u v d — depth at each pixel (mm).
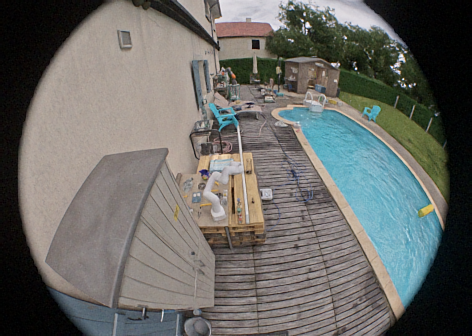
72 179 468
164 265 590
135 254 410
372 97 9760
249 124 4702
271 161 3253
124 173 575
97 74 535
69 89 365
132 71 885
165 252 626
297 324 1110
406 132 4726
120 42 616
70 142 446
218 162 2126
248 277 1644
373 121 5266
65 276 210
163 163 703
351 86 9536
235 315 1294
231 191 1909
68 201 431
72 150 465
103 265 284
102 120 673
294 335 1018
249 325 1188
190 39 2333
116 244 340
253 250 1912
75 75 372
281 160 3258
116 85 741
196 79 2737
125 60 759
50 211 311
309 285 1451
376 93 9348
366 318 851
